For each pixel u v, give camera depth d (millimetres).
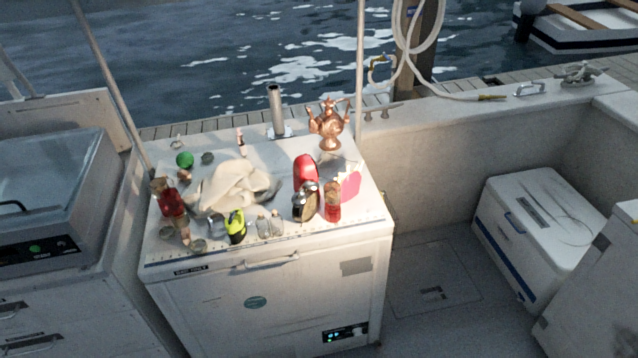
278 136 1636
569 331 1436
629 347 1186
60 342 1208
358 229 1150
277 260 1156
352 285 1337
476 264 2008
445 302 1856
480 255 2050
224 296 1223
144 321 1229
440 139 1775
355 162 1390
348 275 1288
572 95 1761
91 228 1017
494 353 1662
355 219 1179
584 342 1370
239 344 1452
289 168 1386
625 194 1705
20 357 1217
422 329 1761
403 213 2082
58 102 1242
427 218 2156
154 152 1610
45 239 935
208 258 1100
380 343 1723
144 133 3413
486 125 1776
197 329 1321
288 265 1183
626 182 1690
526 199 1823
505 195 1851
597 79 1858
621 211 1130
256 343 1474
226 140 1646
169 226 1185
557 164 2073
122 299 1128
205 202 1204
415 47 1937
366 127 1660
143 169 1473
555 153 2008
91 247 999
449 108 1737
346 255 1211
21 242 926
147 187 1482
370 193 1264
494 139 1847
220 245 1132
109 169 1197
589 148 1852
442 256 2059
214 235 1164
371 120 1698
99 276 1022
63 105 1252
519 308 1811
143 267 1089
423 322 1786
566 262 1548
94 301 1108
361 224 1163
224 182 1252
